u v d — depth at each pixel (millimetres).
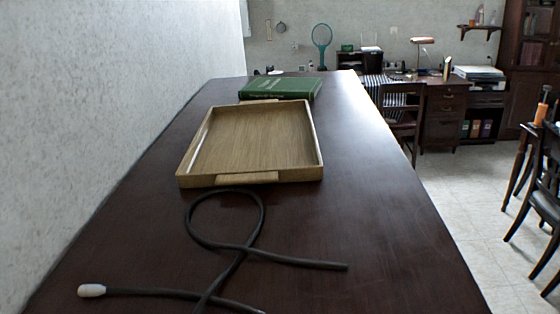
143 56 624
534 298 1605
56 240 369
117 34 526
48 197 361
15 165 313
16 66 314
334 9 3100
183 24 852
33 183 338
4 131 299
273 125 649
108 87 502
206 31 1071
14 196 309
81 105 432
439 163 3018
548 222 1619
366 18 3119
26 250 319
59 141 386
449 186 2674
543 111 1832
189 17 901
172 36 775
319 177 466
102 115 484
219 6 1257
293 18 3169
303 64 3394
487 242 2052
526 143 1987
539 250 1910
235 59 1553
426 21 3082
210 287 299
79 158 426
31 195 334
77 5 416
